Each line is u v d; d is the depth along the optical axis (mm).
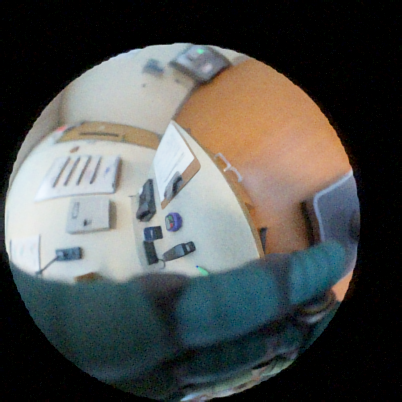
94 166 487
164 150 278
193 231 200
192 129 981
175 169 229
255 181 546
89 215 352
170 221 247
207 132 798
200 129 867
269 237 502
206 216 165
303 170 207
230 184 120
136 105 737
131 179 692
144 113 971
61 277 164
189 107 890
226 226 132
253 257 97
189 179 188
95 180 471
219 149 745
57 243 210
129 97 511
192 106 832
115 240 461
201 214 175
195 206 187
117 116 785
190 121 970
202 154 150
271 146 348
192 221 200
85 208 345
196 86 531
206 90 490
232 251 125
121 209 554
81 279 185
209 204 156
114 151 680
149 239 316
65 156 281
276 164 370
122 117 859
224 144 681
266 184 478
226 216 131
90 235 373
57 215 242
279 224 433
